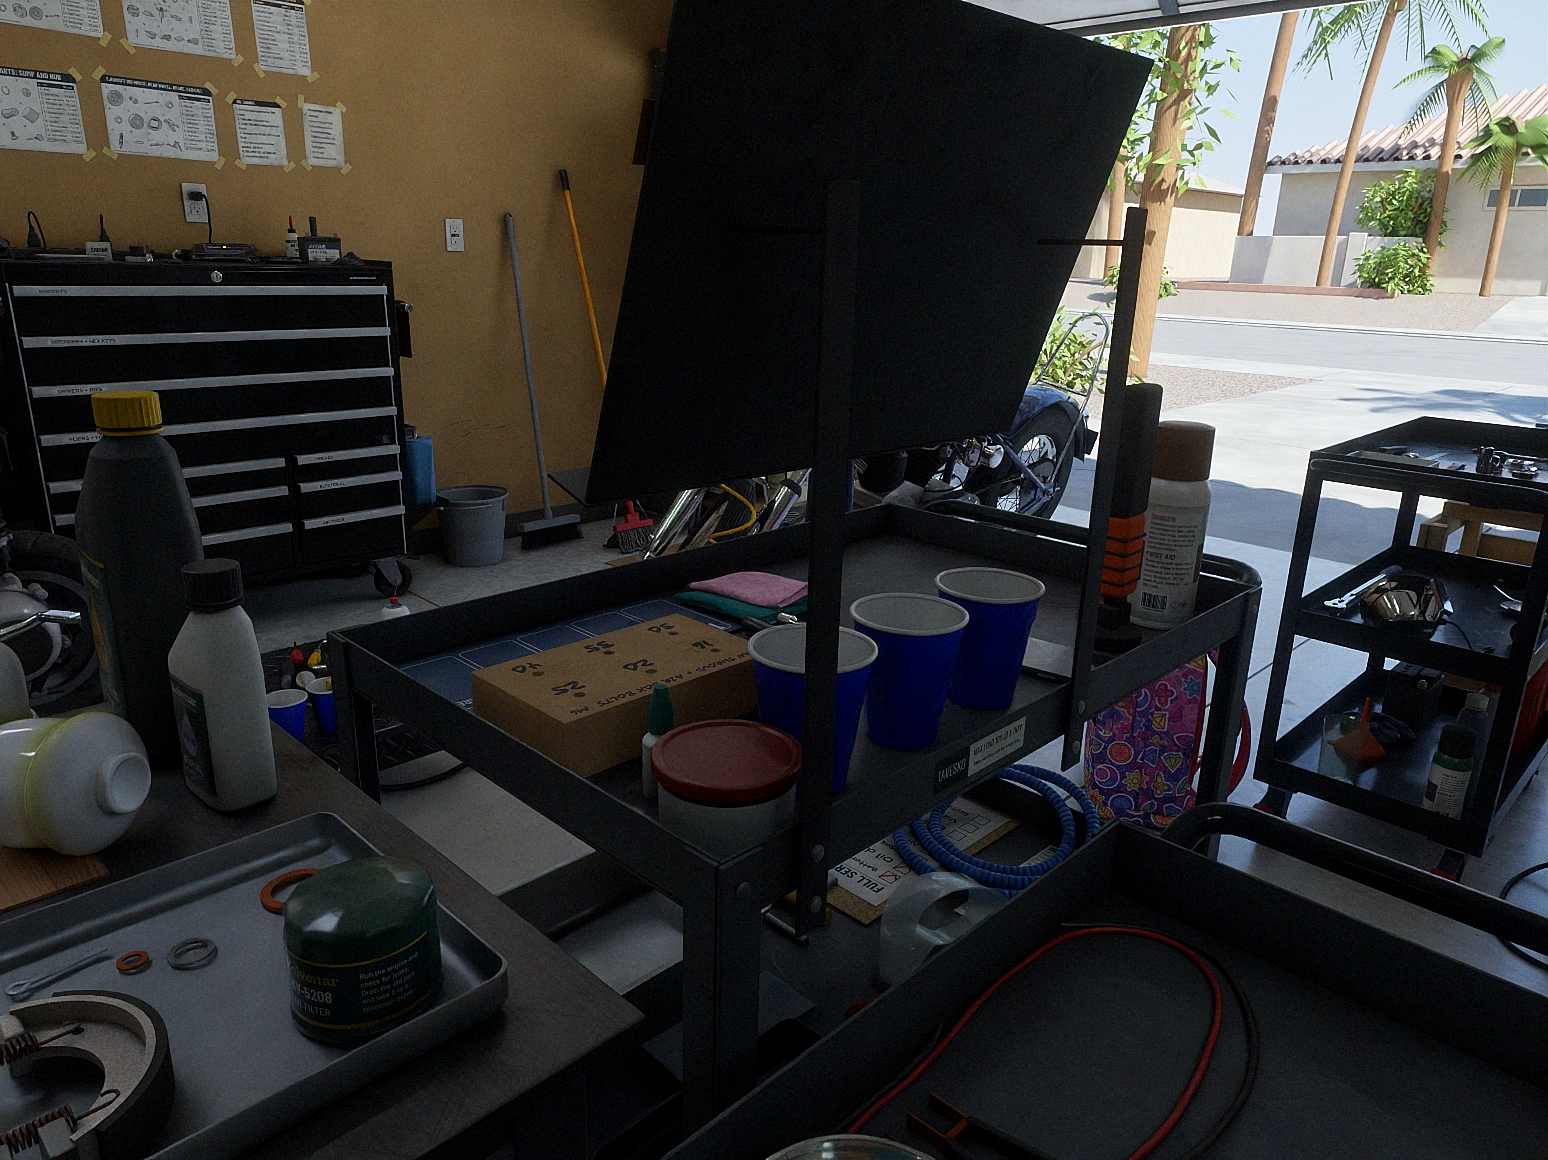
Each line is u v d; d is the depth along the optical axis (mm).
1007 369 829
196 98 3278
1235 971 631
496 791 2396
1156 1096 536
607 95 4299
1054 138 712
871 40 554
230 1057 460
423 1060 464
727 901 567
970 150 657
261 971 514
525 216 4157
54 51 3011
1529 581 1867
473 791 2393
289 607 3534
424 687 774
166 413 2977
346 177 3644
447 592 3728
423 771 2477
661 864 602
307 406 3248
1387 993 595
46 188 3065
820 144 568
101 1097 417
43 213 3072
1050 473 4174
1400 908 2065
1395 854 2252
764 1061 913
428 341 3985
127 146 3179
